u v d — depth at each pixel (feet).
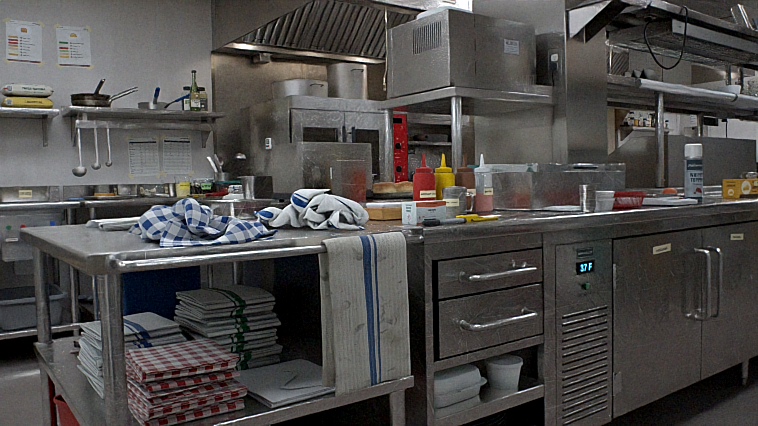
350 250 4.228
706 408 8.377
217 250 3.968
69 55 13.760
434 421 5.197
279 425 6.822
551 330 6.066
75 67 13.846
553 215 6.170
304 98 13.604
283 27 15.877
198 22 15.492
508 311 5.716
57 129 13.664
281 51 16.238
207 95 15.682
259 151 14.826
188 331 5.281
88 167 14.069
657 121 10.266
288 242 4.265
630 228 6.866
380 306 4.389
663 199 7.456
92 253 3.562
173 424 4.046
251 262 7.676
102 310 3.687
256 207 6.653
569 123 8.733
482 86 7.890
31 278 13.424
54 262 13.389
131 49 14.557
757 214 8.798
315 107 13.771
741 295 8.508
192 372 4.133
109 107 13.304
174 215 4.267
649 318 7.107
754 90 26.407
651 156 11.131
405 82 8.553
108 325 3.686
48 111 12.673
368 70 17.178
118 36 14.374
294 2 12.162
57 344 6.245
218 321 5.135
